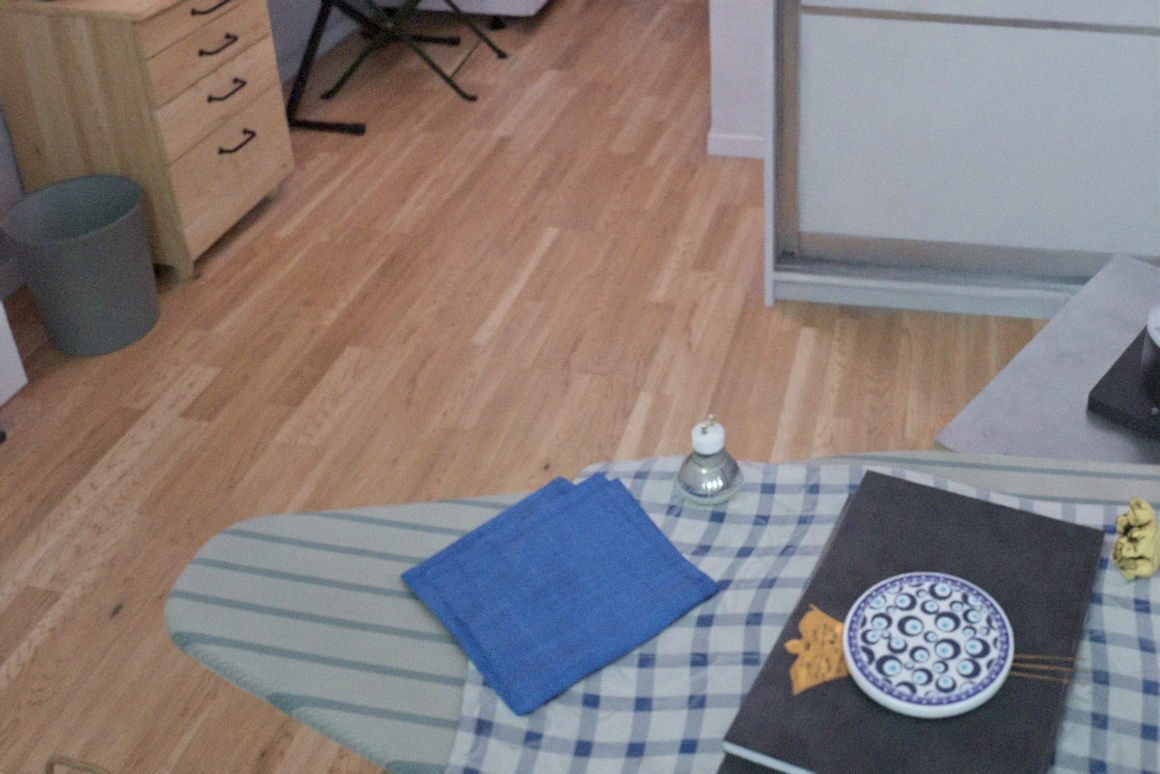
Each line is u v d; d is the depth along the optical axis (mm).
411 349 2230
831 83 2306
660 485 787
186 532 1744
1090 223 2373
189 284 2380
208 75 2390
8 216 2087
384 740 590
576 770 582
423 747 588
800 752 574
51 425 1939
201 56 2354
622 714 617
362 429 2007
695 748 600
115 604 1595
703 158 3035
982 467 820
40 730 1382
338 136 3053
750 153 3042
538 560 713
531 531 737
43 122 2256
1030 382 1042
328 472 1900
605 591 694
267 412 2028
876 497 757
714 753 598
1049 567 701
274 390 2086
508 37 3752
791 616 660
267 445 1948
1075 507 783
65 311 2076
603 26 3875
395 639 654
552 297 2423
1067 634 652
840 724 591
